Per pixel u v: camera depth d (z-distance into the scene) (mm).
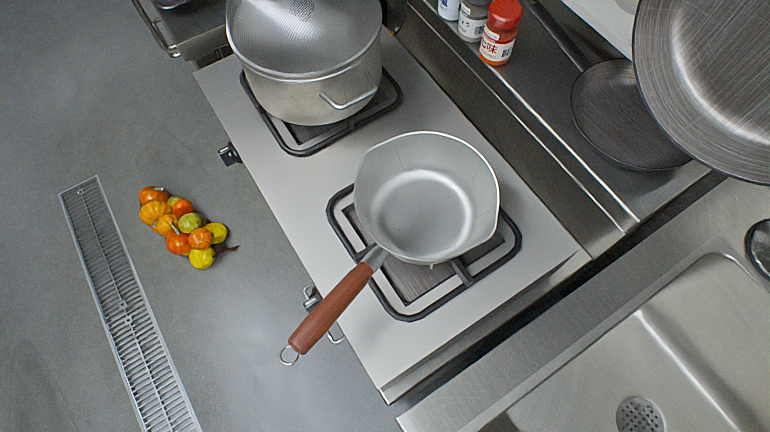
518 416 725
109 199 1580
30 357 1346
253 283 1444
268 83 599
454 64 808
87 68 1849
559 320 546
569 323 544
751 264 573
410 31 890
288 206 650
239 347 1357
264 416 1273
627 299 556
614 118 673
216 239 1434
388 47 782
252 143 698
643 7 339
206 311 1405
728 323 640
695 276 647
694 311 689
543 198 779
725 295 619
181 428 1261
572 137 661
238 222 1537
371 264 504
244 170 1626
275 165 680
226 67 766
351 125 689
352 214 668
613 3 592
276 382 1313
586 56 730
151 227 1464
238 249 1495
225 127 712
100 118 1736
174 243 1397
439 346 564
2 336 1374
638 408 731
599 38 747
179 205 1459
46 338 1371
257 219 1542
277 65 584
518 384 515
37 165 1645
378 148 575
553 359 526
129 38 1920
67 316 1401
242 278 1451
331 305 470
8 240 1515
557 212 763
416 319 571
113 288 1442
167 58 1867
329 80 590
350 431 1255
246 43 556
